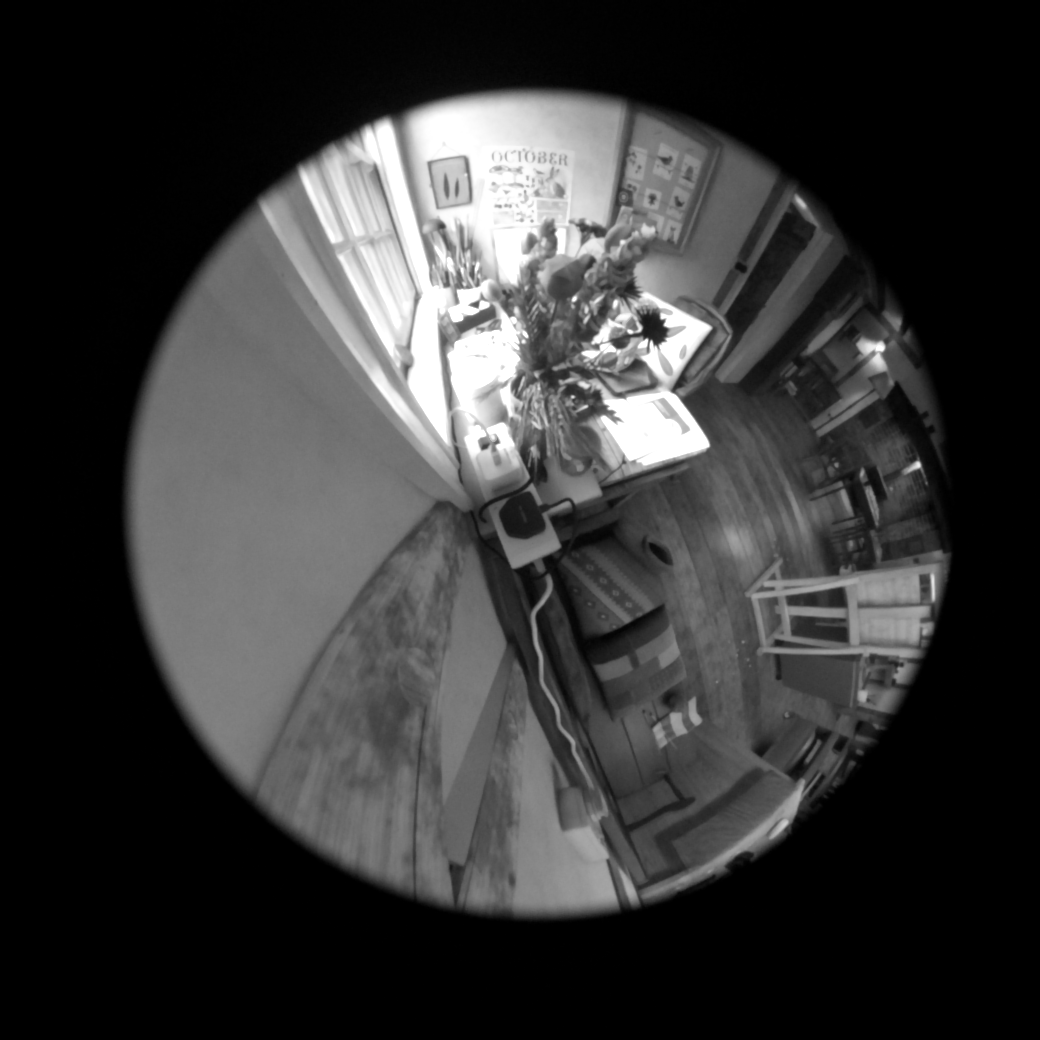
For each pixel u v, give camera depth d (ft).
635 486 1.734
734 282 2.000
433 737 0.201
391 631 0.257
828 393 4.249
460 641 0.560
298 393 0.193
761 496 4.346
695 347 2.399
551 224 0.220
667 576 3.721
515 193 0.900
